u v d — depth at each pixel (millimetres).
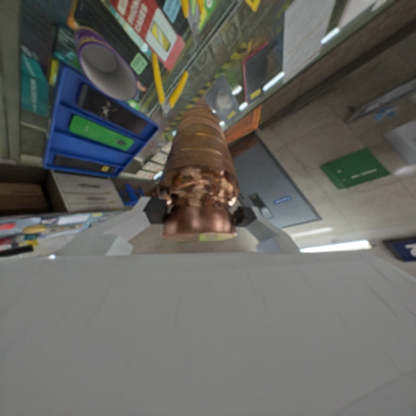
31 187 1271
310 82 1259
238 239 2088
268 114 1515
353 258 55
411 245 1168
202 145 90
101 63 210
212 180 71
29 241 1167
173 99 304
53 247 1397
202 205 69
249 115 1413
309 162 1479
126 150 416
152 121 339
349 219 1389
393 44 1072
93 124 294
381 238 1294
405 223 1202
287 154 1572
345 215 1400
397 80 1097
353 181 1225
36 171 1159
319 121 1381
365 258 57
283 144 1575
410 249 1175
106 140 347
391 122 1148
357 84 1210
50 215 983
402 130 1041
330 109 1325
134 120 319
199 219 60
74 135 306
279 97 1310
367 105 1064
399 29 1040
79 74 205
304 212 1585
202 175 70
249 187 1868
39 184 1330
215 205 72
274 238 62
